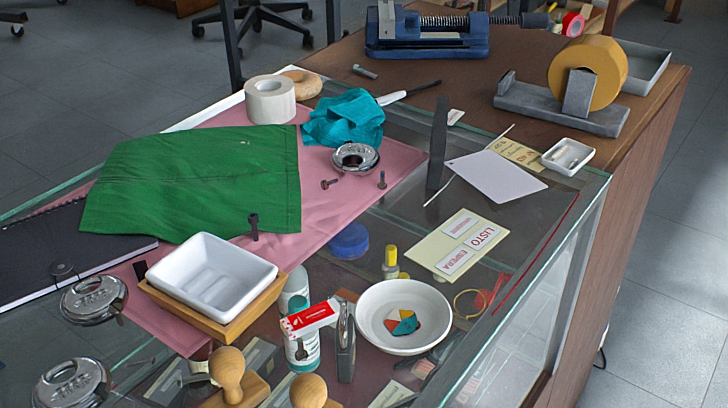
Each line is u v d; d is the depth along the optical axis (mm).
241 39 3630
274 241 764
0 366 614
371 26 1171
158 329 653
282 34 3686
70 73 3283
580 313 1118
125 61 3397
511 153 917
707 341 1853
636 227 1338
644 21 3831
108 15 3933
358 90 1018
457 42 1187
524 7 3768
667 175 2531
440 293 663
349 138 941
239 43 3584
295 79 1073
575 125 970
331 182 850
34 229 764
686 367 1778
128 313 671
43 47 3547
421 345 626
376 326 648
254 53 3475
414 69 1143
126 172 877
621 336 1869
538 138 953
